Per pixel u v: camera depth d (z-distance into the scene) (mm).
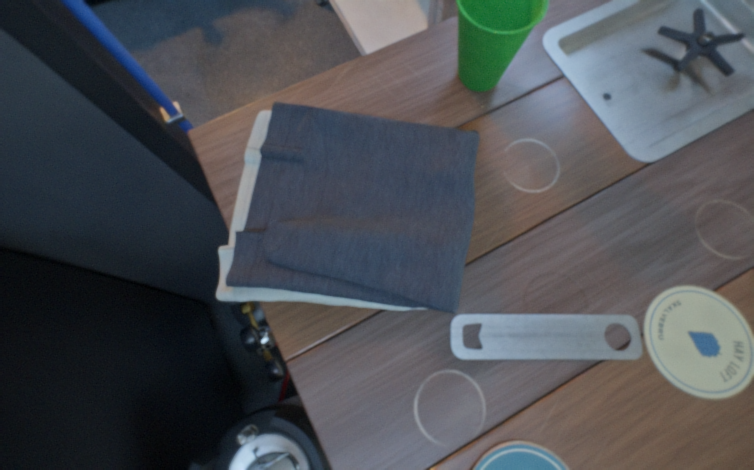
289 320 368
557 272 383
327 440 338
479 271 383
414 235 358
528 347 360
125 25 1633
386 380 353
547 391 351
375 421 342
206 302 1238
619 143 427
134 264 830
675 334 365
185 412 826
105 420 614
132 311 820
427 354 360
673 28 508
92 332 679
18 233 595
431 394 349
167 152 595
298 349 360
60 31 388
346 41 1618
